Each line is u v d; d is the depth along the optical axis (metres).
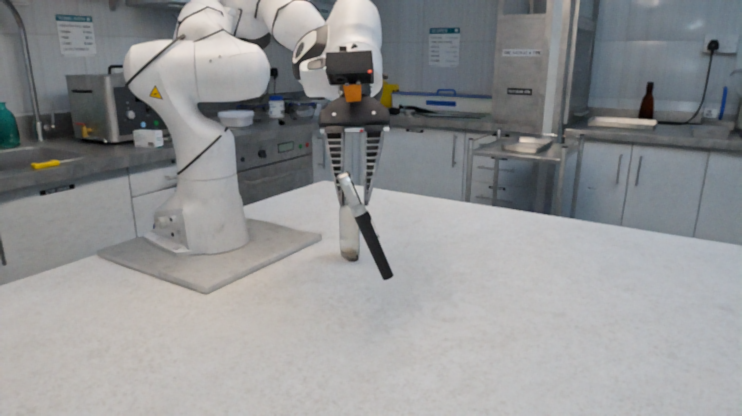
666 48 2.627
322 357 0.663
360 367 0.642
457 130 2.751
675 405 0.569
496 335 0.716
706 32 2.522
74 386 0.599
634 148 2.309
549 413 0.558
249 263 0.930
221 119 2.422
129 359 0.655
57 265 1.634
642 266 0.952
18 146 1.920
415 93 3.289
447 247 1.047
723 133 2.128
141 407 0.565
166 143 1.981
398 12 3.343
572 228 1.164
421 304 0.806
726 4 2.453
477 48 3.135
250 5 1.135
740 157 2.108
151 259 0.946
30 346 0.682
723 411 0.558
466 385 0.607
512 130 2.558
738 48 2.471
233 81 0.911
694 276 0.908
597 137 2.356
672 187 2.267
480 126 2.639
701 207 2.227
